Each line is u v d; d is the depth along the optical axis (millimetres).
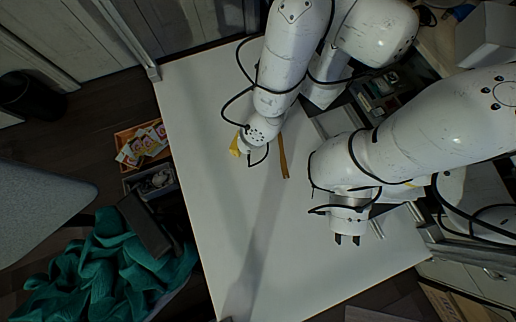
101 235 697
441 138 153
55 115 1457
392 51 257
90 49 1392
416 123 168
